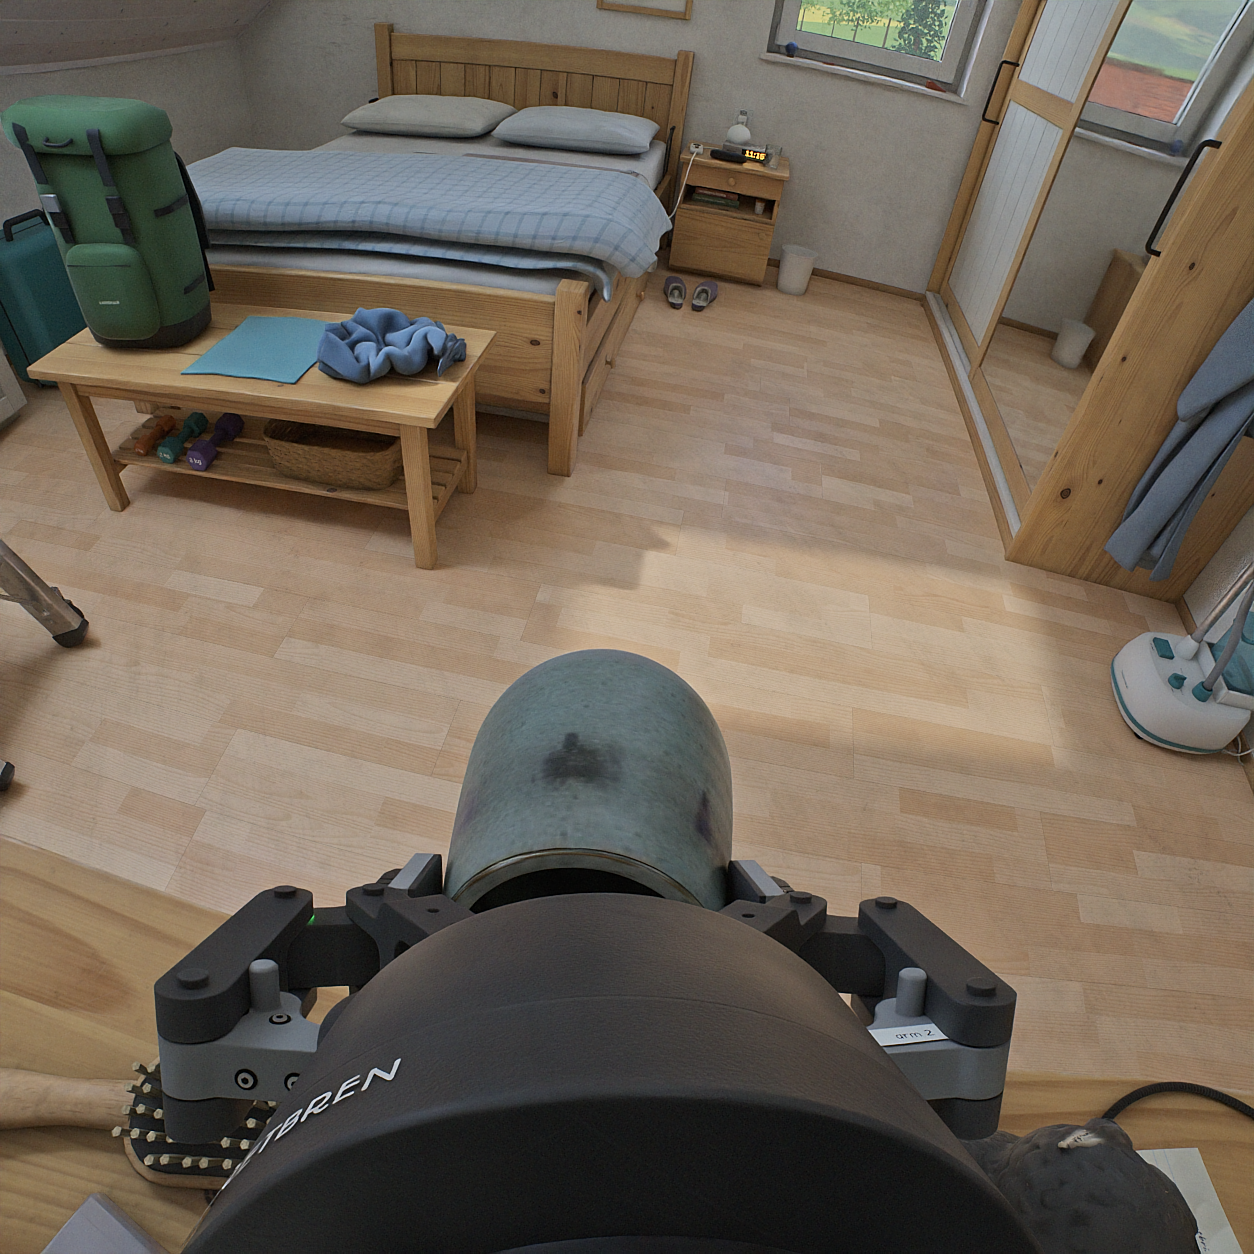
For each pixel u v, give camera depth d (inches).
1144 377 63.64
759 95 115.49
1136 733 66.96
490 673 63.90
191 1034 3.71
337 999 13.91
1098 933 52.62
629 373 101.35
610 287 69.44
